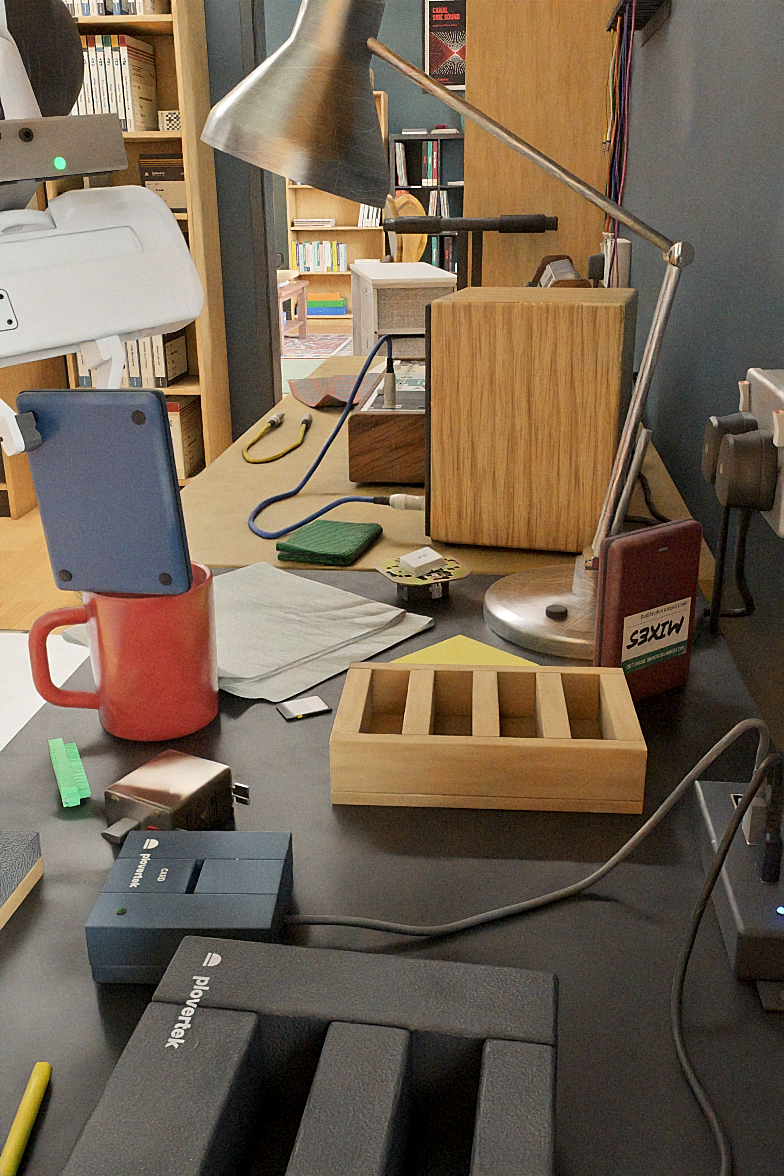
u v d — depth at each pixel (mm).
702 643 801
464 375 989
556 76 2253
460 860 545
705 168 1255
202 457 4149
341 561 1006
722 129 1159
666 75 1618
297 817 584
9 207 546
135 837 511
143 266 594
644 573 673
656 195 1685
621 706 617
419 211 4920
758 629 923
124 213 586
